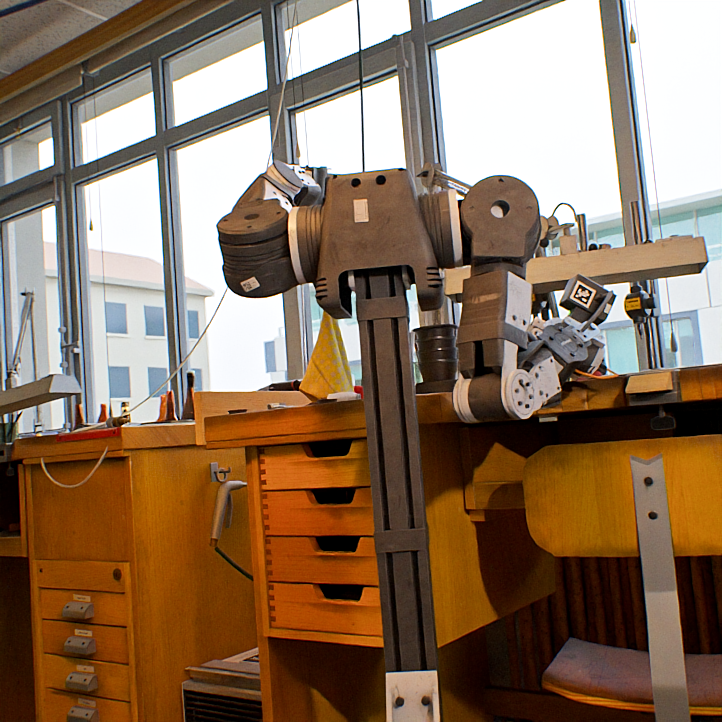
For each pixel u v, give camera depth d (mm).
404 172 1017
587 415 1654
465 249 1060
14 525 2373
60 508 1753
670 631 1063
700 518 1073
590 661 1354
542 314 1868
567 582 2070
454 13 2402
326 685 1527
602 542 1122
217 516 1743
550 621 2182
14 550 1855
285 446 1399
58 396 2544
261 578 1419
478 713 1942
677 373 1172
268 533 1416
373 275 1040
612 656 1388
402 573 1006
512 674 2069
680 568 1854
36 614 1783
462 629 1304
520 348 1022
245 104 2875
